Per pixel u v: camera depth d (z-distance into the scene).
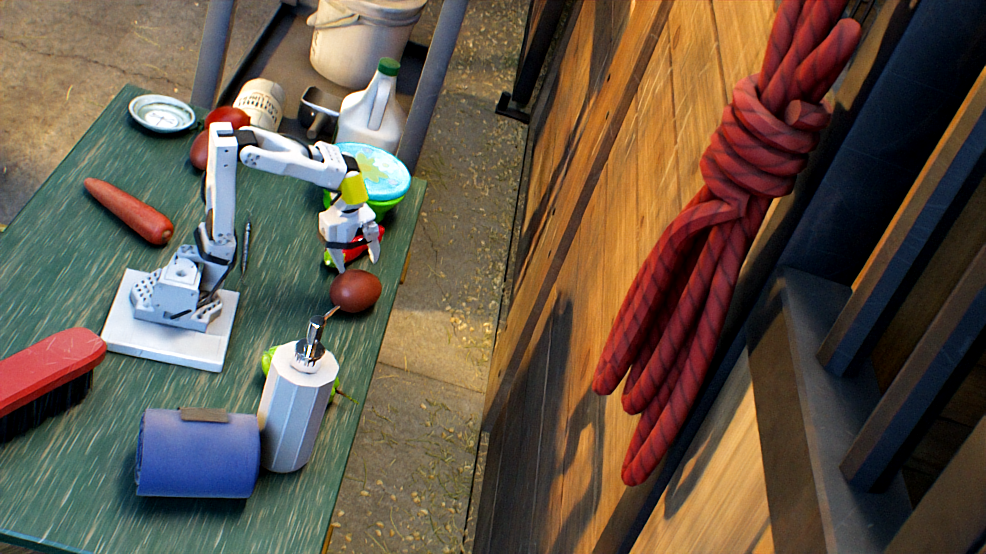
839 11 0.617
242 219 1.702
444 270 2.734
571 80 2.907
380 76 2.391
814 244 0.678
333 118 2.627
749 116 0.641
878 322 0.589
